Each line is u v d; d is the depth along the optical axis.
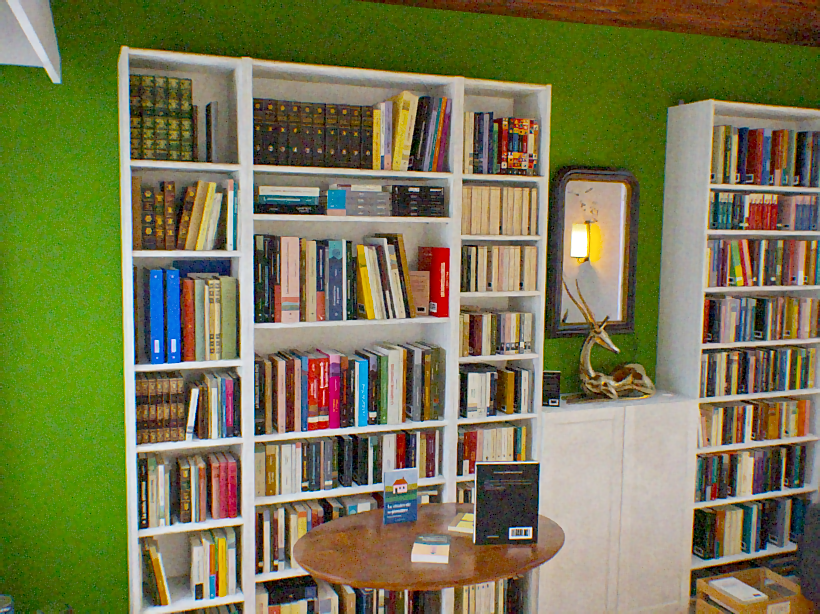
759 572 3.885
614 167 3.677
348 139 2.965
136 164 2.680
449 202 3.150
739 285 3.732
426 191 3.095
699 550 3.852
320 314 2.982
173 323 2.785
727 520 3.850
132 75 2.680
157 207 2.750
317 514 3.077
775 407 3.896
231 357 2.891
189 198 2.783
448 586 2.450
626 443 3.516
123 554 3.057
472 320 3.243
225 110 3.029
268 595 3.036
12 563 2.914
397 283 3.090
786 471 4.004
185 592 2.992
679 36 3.775
